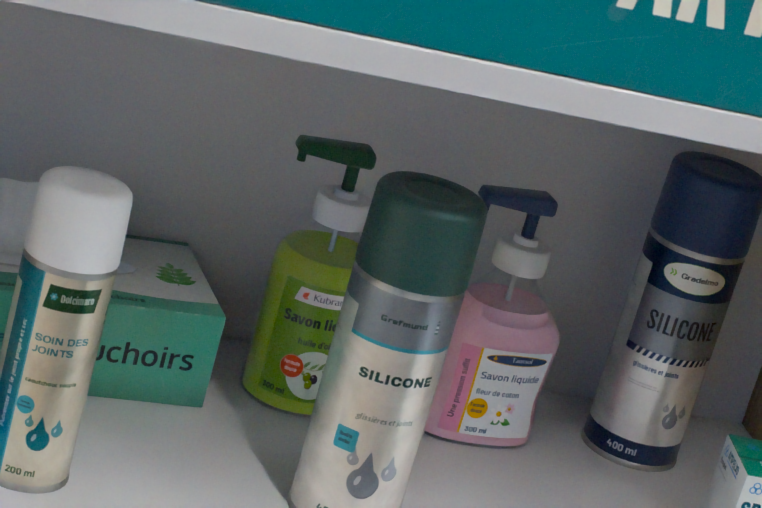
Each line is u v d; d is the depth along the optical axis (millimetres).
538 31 1087
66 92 1380
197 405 1350
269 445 1329
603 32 1094
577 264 1488
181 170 1413
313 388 1368
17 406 1182
